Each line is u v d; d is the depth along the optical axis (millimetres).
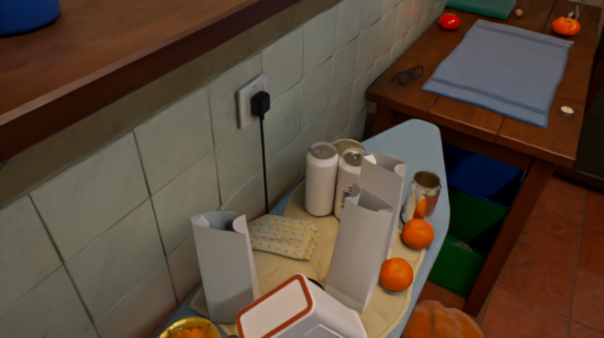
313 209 953
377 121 1482
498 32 1813
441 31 1801
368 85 1453
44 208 534
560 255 2026
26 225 520
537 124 1291
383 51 1464
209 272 674
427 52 1642
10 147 226
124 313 745
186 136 721
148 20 317
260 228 922
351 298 789
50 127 242
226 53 744
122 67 270
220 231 612
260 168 990
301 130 1112
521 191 1347
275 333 571
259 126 919
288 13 871
